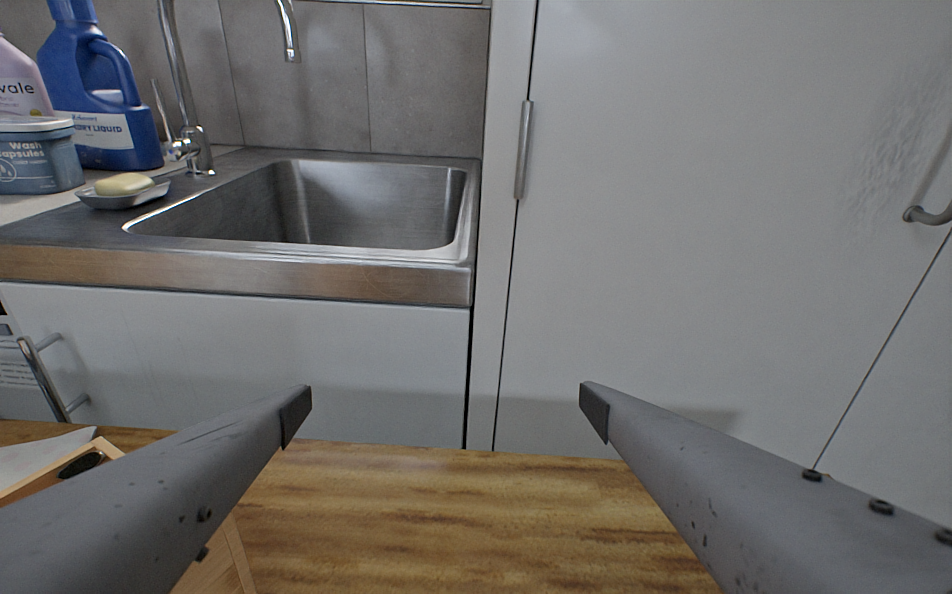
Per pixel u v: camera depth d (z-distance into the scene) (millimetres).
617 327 511
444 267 482
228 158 931
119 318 532
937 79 383
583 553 350
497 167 429
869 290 476
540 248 470
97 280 506
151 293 514
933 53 374
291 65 969
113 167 774
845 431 567
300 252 488
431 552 345
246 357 551
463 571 333
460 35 929
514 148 420
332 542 349
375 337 529
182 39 954
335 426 598
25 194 631
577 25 375
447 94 982
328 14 921
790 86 390
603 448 599
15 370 620
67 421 561
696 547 89
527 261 477
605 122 410
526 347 529
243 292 506
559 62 389
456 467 420
